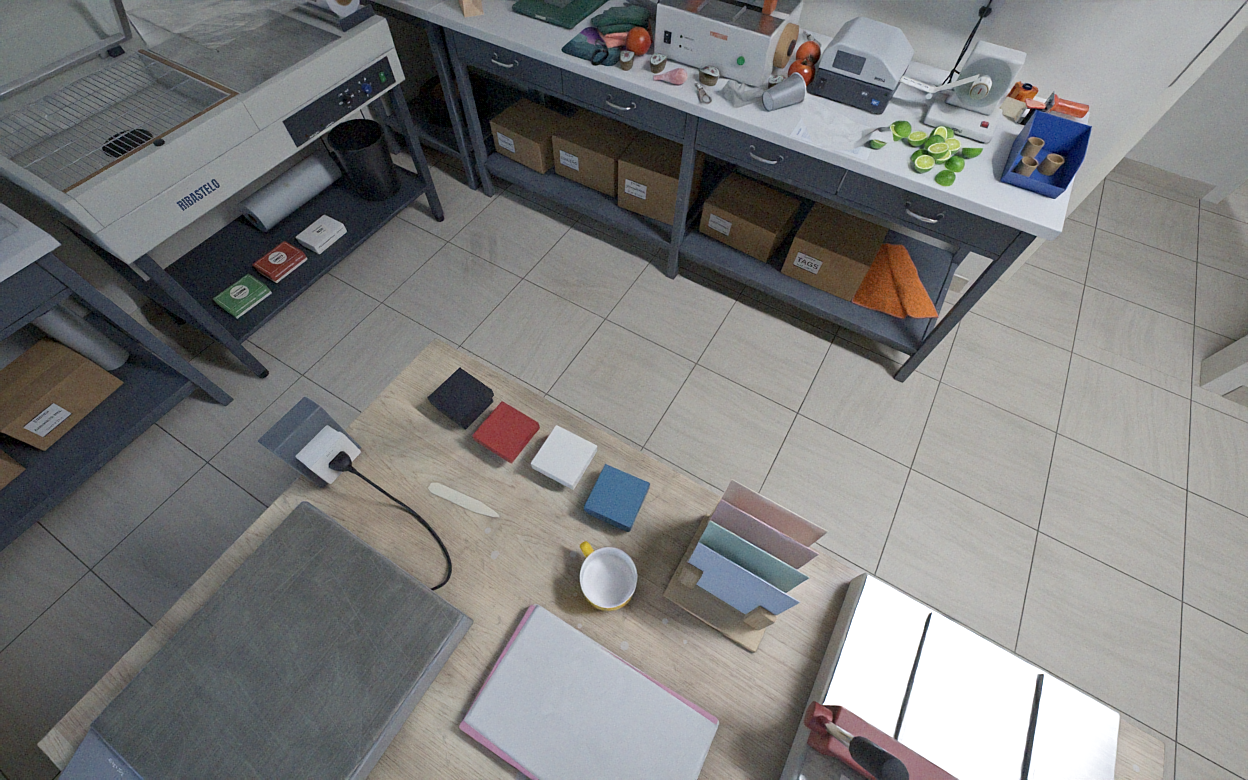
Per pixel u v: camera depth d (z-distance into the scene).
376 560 0.845
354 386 2.119
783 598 0.704
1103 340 2.283
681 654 0.848
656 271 2.460
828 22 1.902
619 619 0.874
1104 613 1.711
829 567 0.921
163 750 0.713
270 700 0.745
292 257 2.119
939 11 1.717
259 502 1.869
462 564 0.916
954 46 1.763
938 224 1.598
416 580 0.843
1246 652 1.657
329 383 2.125
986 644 0.797
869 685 0.767
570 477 0.951
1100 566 1.788
